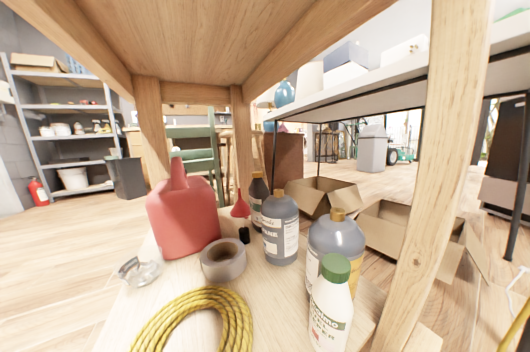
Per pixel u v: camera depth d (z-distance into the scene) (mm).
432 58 117
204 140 2747
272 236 344
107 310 401
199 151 1118
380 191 1457
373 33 2336
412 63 317
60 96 1640
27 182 1353
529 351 213
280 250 349
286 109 804
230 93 683
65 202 1529
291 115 857
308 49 304
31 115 1467
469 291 394
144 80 490
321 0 249
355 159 4559
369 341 318
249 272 349
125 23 270
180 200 372
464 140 110
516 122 642
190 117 2548
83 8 222
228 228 563
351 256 199
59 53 1553
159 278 325
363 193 1434
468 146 109
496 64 267
